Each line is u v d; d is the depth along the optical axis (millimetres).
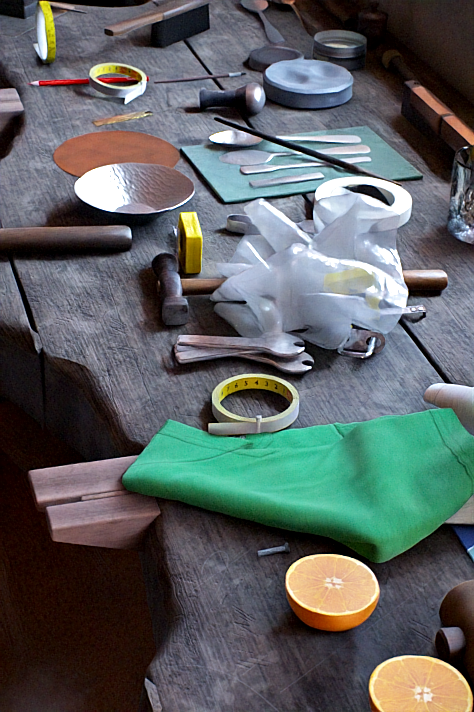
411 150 1813
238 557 1101
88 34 2160
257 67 2047
